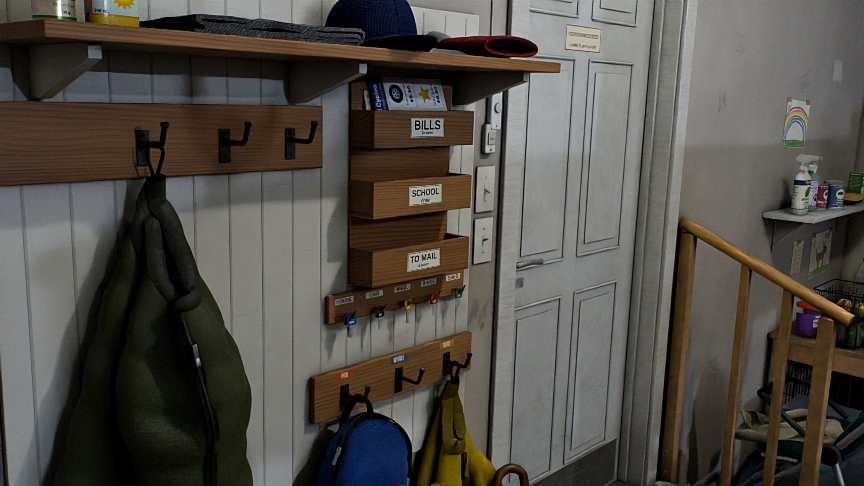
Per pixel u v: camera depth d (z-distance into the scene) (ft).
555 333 8.126
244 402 4.313
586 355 8.609
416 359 6.021
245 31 3.815
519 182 6.707
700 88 8.964
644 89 8.685
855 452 8.792
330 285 5.368
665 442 9.462
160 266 4.170
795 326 11.560
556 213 7.794
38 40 3.349
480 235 6.492
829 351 8.066
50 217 3.977
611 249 8.687
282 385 5.198
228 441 4.239
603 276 8.649
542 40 7.242
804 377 13.170
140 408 4.033
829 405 9.899
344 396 5.516
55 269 4.033
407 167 5.695
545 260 7.801
